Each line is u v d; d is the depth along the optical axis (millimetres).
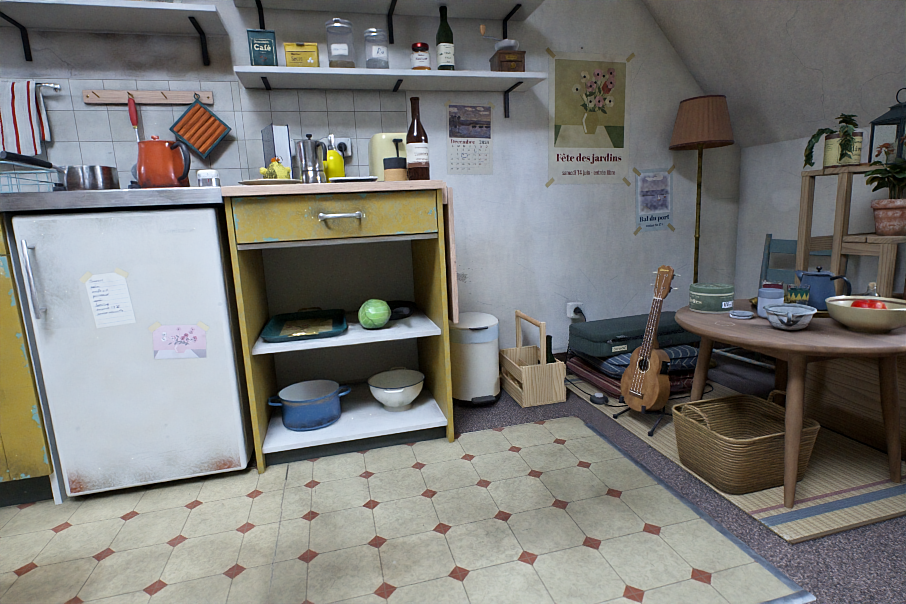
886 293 1470
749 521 1213
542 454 1592
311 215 1471
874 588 989
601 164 2305
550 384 1991
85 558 1194
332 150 1802
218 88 1857
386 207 1522
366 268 2087
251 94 1888
